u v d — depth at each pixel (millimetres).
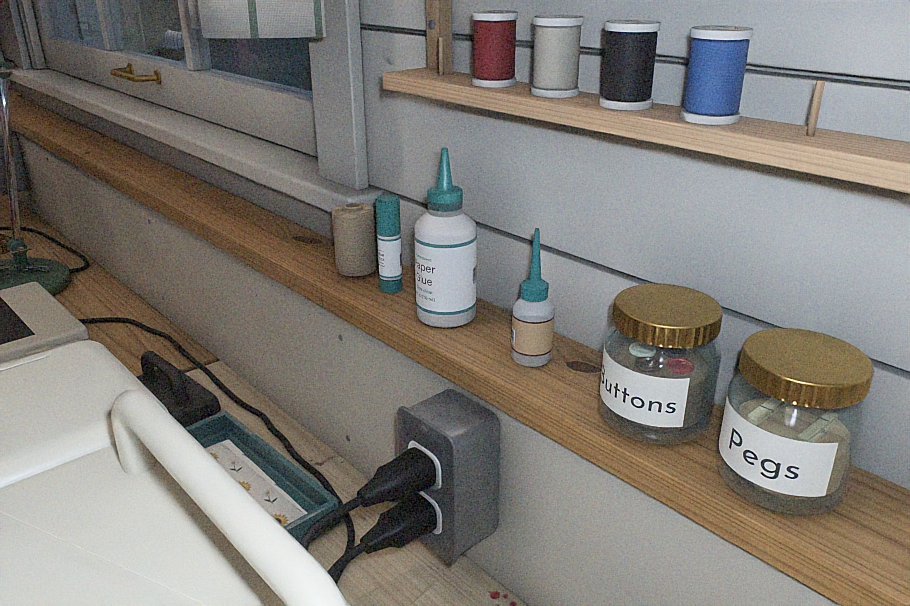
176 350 917
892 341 384
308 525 611
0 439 280
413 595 566
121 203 1003
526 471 512
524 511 526
